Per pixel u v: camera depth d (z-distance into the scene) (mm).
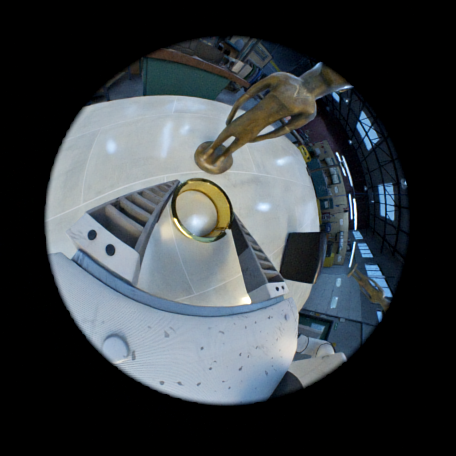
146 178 100
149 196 55
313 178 3868
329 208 3463
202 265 135
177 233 122
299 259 189
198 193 139
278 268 227
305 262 172
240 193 176
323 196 3989
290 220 265
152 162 103
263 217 201
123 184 80
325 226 3853
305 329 878
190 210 133
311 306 2098
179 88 171
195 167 138
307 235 193
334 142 4107
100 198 55
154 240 106
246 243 94
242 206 176
